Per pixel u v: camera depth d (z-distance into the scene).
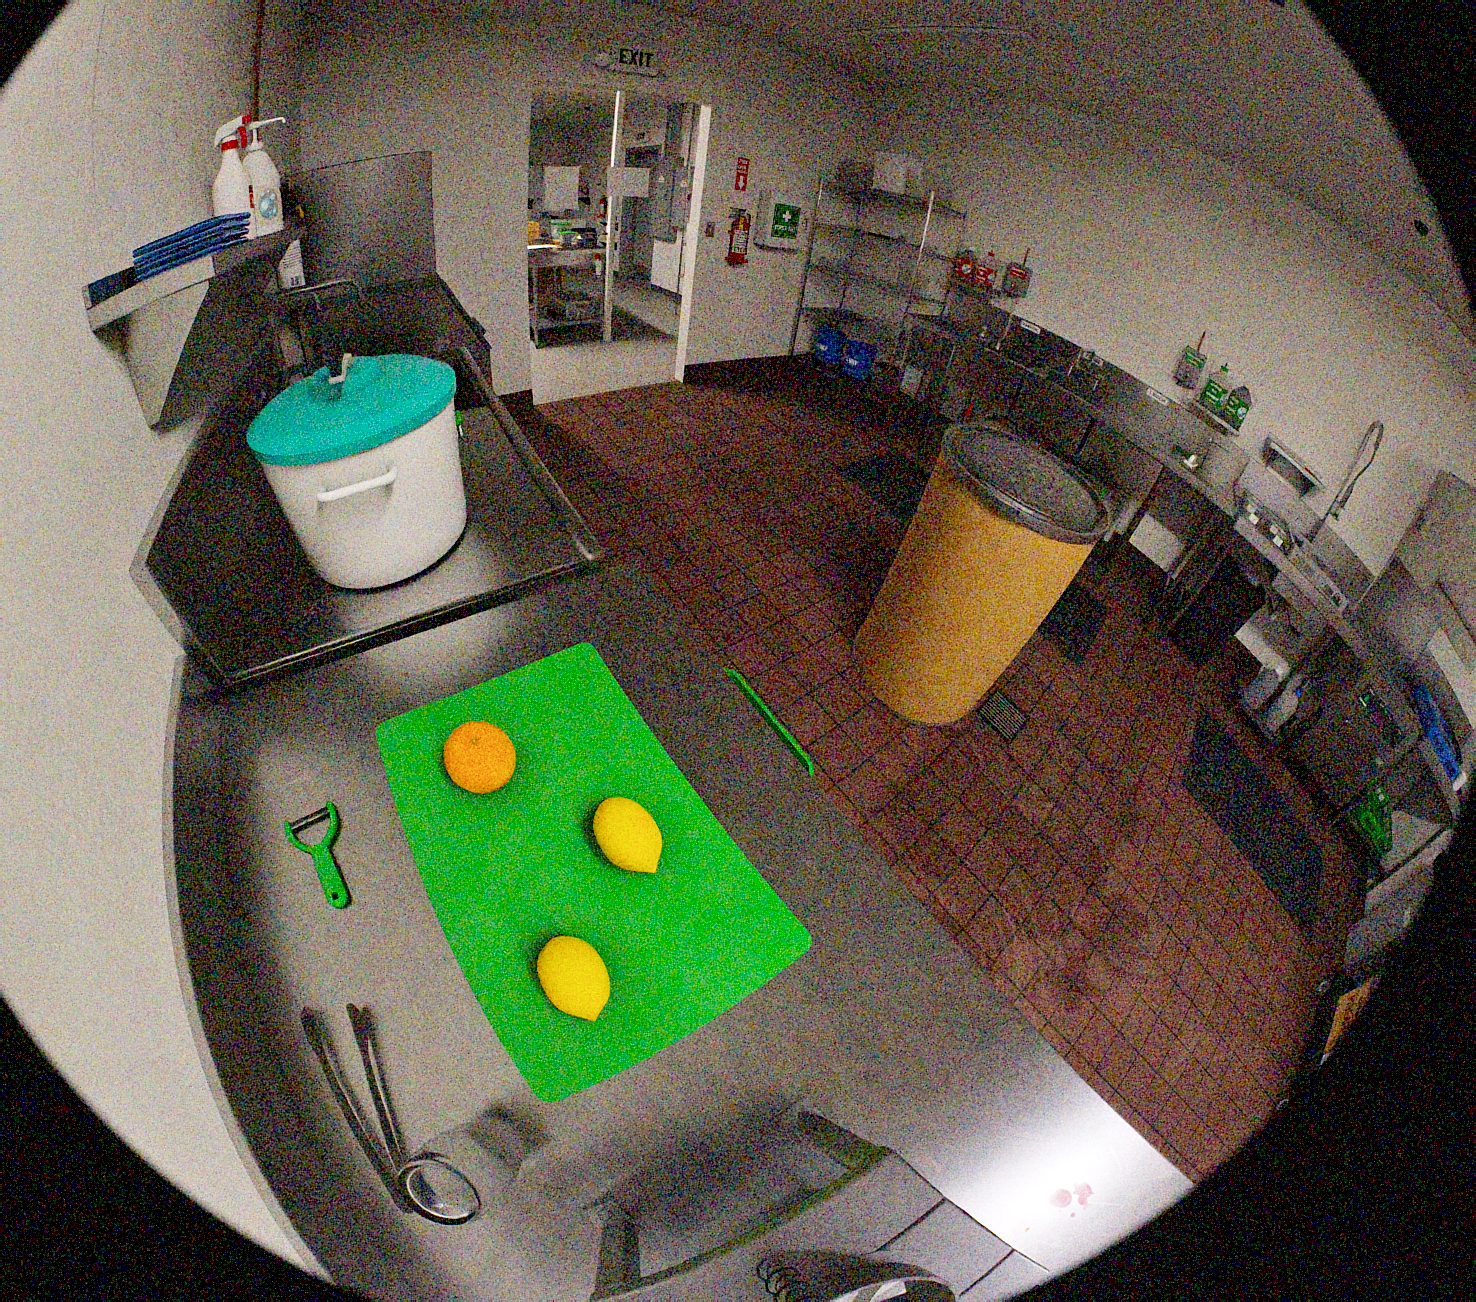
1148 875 0.989
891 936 0.366
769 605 1.970
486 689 0.548
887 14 1.395
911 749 1.486
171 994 0.122
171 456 0.471
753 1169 0.178
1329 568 1.082
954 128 2.408
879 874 0.421
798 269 3.595
